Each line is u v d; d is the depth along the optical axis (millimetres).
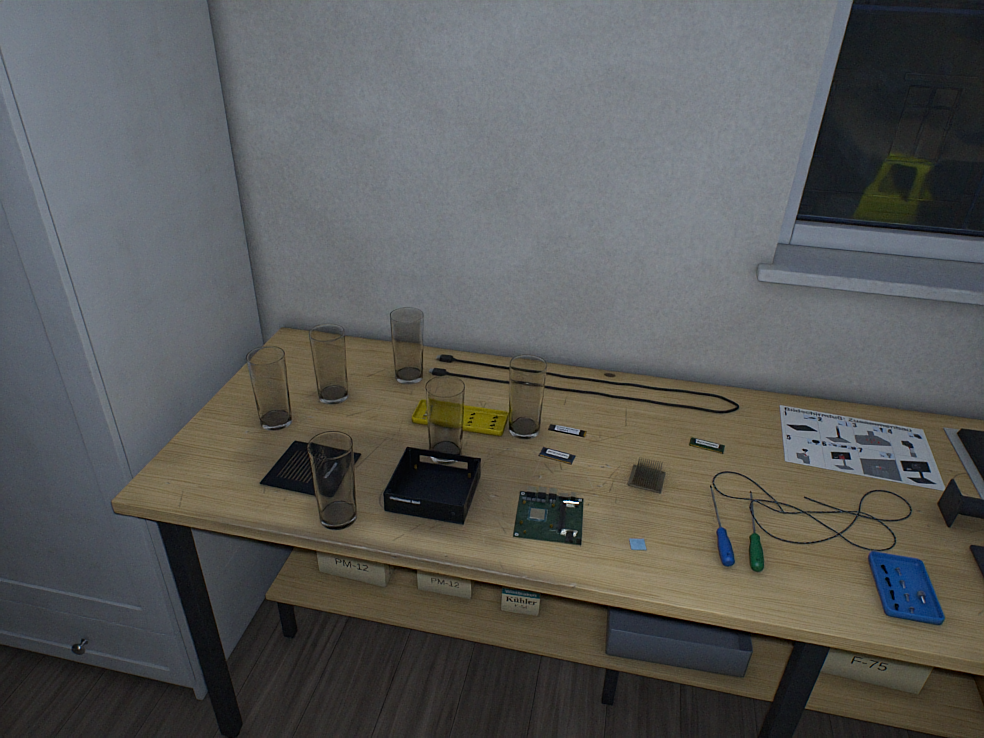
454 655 1994
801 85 1344
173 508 1297
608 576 1185
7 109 1061
